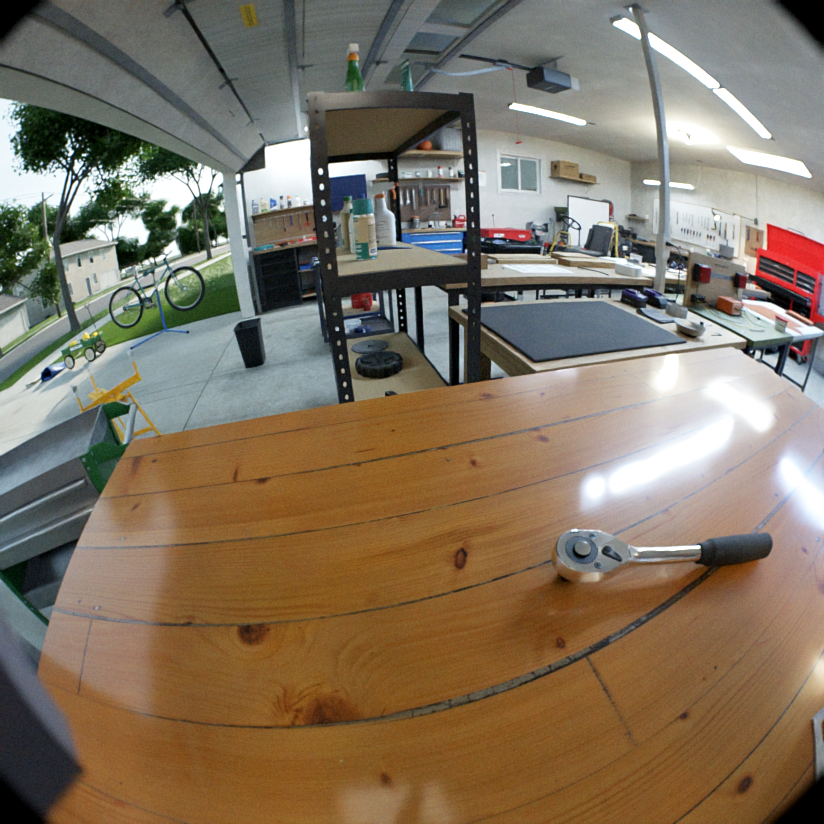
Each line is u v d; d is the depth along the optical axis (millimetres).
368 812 107
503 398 513
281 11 810
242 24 827
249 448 440
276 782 120
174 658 192
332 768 136
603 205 5047
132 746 108
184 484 378
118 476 388
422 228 4994
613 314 1233
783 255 2746
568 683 178
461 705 177
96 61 395
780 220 2547
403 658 212
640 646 187
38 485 573
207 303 6066
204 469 404
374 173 4693
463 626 232
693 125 2111
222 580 267
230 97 1736
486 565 279
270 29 965
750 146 1790
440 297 4739
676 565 240
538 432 436
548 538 296
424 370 1422
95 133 5217
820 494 236
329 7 867
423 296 4830
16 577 570
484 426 456
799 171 1429
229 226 3963
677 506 299
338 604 253
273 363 3095
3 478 616
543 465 382
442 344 3210
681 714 124
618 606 223
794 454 317
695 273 1396
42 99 331
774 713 73
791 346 2815
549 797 104
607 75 1742
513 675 192
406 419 480
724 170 3203
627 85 1810
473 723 164
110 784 65
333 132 909
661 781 83
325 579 274
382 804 113
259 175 4256
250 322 3095
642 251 5372
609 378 553
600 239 3678
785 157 1401
